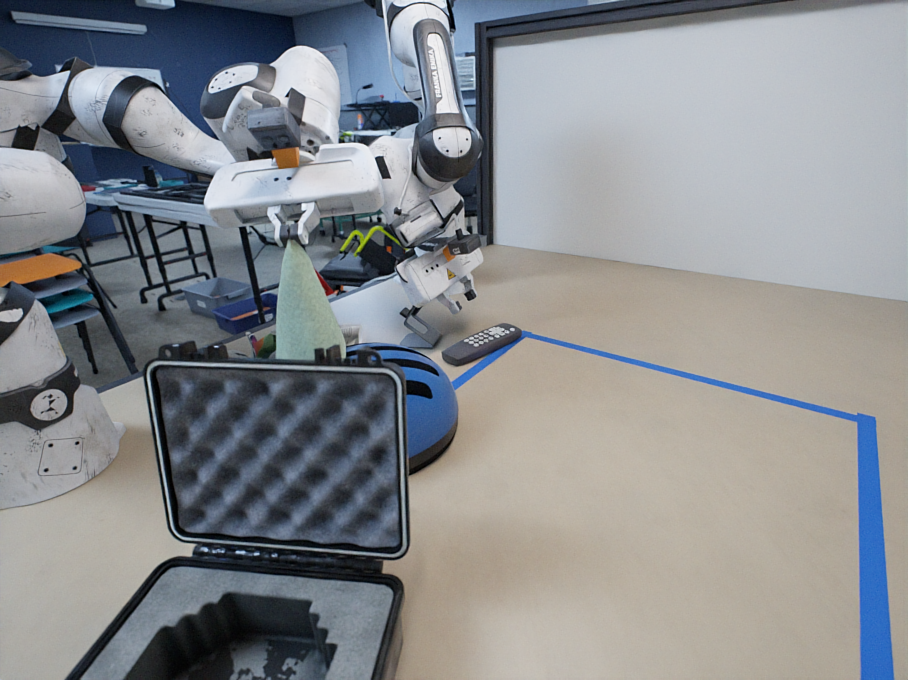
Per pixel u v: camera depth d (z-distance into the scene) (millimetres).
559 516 535
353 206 559
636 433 666
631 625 420
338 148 565
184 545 513
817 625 415
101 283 3955
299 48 652
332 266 2345
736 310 1052
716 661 391
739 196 1181
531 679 382
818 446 630
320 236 5276
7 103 682
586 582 459
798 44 1022
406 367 610
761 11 1037
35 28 5895
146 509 563
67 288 1954
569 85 1318
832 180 1069
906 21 922
